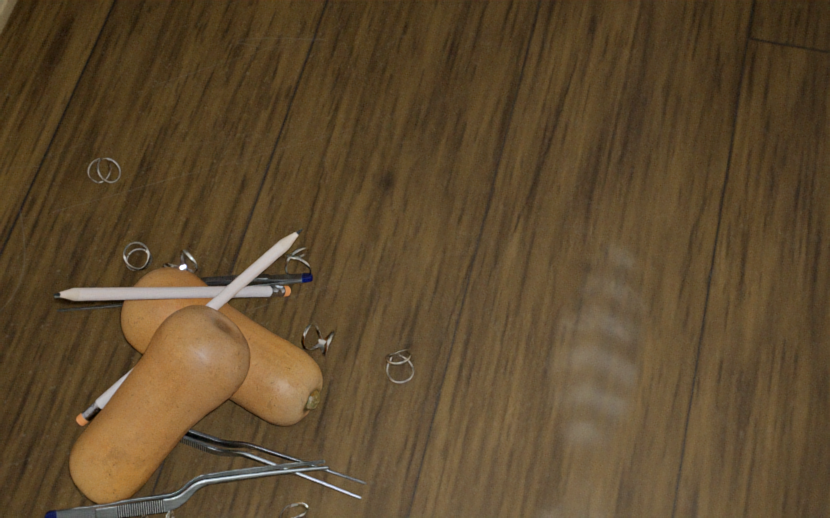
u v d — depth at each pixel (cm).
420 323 96.4
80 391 94.1
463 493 90.2
